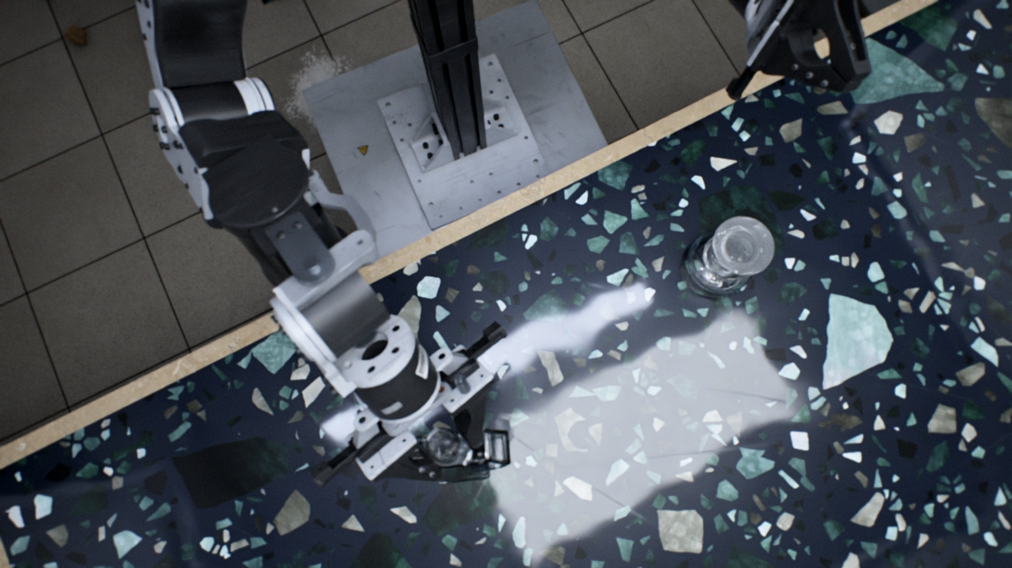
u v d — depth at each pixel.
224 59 0.488
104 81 1.624
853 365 0.725
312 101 1.099
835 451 0.707
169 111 0.462
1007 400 0.716
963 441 0.708
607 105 1.602
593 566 0.686
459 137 1.011
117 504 0.701
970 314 0.735
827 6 0.463
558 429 0.713
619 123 1.593
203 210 0.454
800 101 0.786
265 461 0.709
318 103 1.098
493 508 0.698
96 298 1.517
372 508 0.699
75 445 0.713
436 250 0.754
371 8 1.658
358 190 1.068
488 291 0.744
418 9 0.659
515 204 0.764
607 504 0.698
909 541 0.689
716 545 0.689
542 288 0.744
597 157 0.775
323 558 0.689
